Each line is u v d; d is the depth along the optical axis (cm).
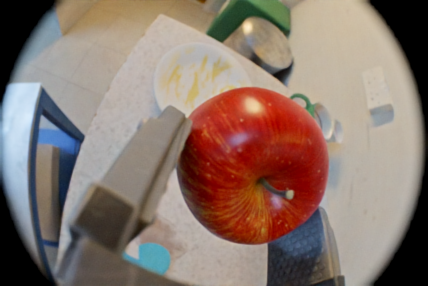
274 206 7.5
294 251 8.0
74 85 85.0
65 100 82.1
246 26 72.9
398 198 26.7
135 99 29.6
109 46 96.1
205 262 31.1
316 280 5.7
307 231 8.1
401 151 29.6
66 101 82.4
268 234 7.3
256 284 35.3
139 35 105.6
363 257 28.7
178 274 28.5
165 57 30.7
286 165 6.6
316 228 7.8
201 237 31.5
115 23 98.3
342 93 54.6
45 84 75.5
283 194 6.4
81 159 24.5
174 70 32.0
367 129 42.2
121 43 99.8
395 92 33.7
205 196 6.6
